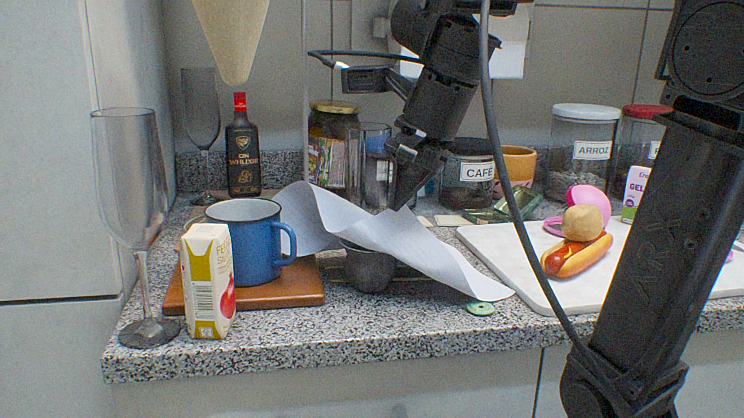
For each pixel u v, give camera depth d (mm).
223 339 542
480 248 747
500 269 684
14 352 595
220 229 530
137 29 728
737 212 347
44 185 545
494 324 580
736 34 288
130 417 555
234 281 614
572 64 1075
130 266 645
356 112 907
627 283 388
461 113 548
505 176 305
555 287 639
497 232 806
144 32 770
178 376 528
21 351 596
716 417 704
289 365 545
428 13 539
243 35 548
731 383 689
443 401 618
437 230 841
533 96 1082
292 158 1015
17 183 540
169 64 947
